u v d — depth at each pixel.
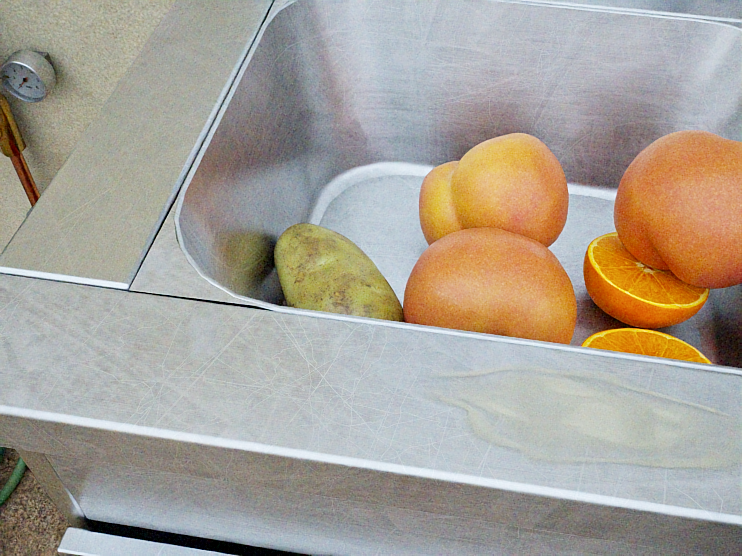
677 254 0.366
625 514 0.228
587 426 0.242
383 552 0.337
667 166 0.368
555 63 0.462
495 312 0.338
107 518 0.358
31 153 0.873
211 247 0.338
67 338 0.262
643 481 0.230
